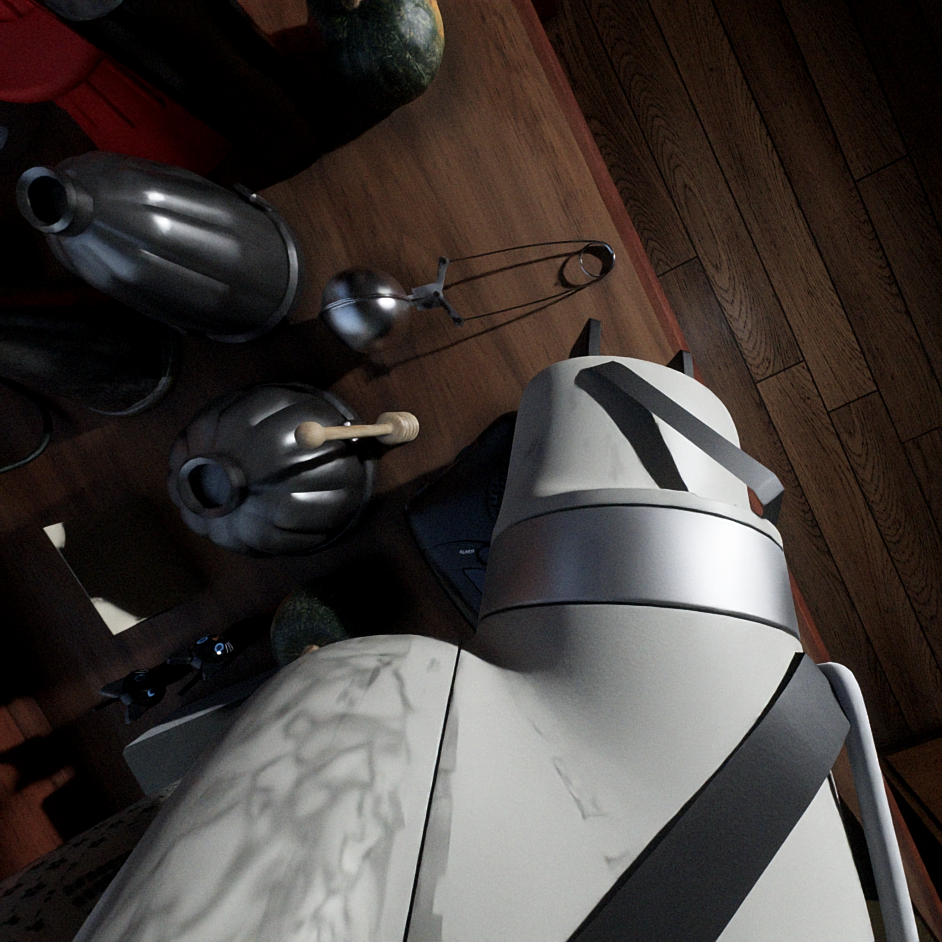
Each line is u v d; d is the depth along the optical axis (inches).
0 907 7.23
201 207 9.10
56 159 11.95
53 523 13.21
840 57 42.95
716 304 46.39
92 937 2.04
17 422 12.93
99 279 8.51
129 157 8.50
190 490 9.63
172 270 8.87
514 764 2.75
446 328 11.64
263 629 13.05
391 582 12.56
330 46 9.40
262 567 12.83
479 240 11.32
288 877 2.15
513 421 9.61
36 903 7.27
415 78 9.94
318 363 12.01
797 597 11.79
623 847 2.54
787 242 45.17
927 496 46.87
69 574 13.36
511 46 10.75
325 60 9.70
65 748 14.08
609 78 44.77
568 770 2.76
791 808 2.72
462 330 11.61
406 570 12.49
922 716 49.55
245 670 13.25
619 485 4.19
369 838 2.35
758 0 42.95
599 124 45.33
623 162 45.55
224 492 9.74
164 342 11.95
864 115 43.34
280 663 11.05
